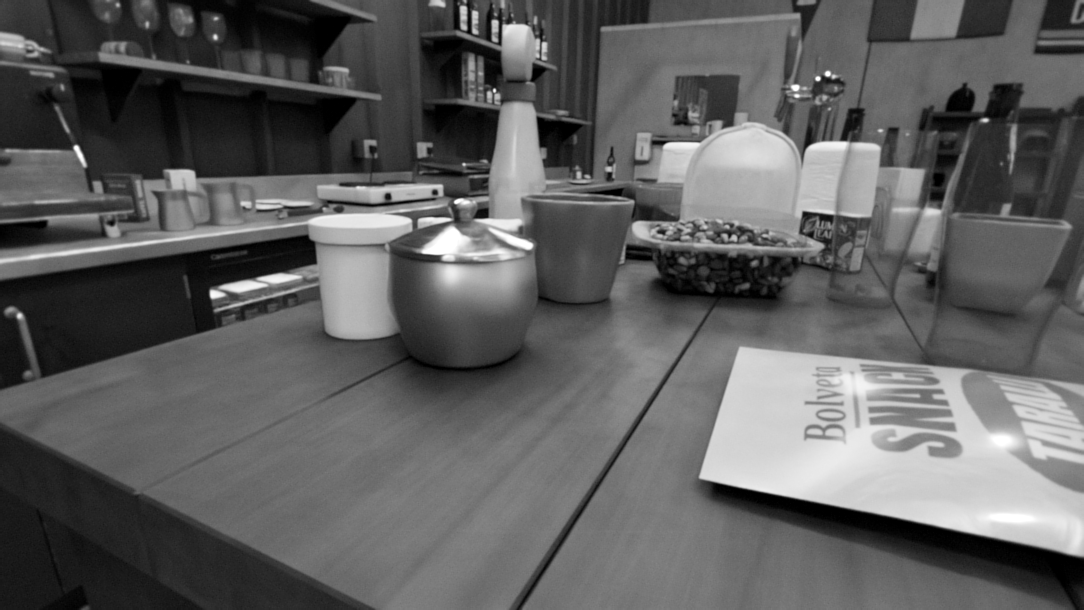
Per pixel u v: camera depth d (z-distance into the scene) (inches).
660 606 6.62
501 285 12.64
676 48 196.51
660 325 17.52
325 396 11.83
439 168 106.24
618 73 207.82
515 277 12.90
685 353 15.11
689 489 8.96
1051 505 7.24
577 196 21.75
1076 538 6.99
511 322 13.14
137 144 70.69
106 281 47.75
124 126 69.05
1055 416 8.46
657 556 7.44
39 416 10.59
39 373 43.14
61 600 50.67
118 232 51.52
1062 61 199.12
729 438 9.74
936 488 7.79
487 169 105.75
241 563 7.49
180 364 13.25
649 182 212.57
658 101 204.02
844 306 20.54
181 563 8.32
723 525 8.11
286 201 82.62
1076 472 7.52
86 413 10.76
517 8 150.22
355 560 7.19
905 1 214.06
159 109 72.41
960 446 8.21
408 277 12.54
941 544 7.86
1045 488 7.42
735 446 9.50
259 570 7.32
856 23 223.01
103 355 48.45
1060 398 8.97
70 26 62.58
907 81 220.58
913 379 9.96
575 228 18.27
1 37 47.31
